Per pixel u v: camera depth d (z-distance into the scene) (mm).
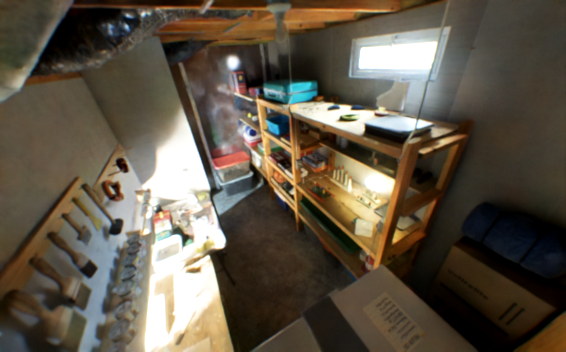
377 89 1721
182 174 2254
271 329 1824
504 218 1032
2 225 610
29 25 508
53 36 828
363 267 1788
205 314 1264
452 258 1179
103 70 1606
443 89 1304
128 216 1519
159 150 2041
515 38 981
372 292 1208
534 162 1051
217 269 2387
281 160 2823
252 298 2071
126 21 907
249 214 3188
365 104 1878
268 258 2468
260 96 2600
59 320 616
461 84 1216
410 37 1420
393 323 1065
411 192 1735
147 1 818
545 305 878
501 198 1214
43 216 766
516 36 977
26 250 635
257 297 2076
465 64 1172
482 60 1105
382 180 1975
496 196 1232
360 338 1020
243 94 3024
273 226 2926
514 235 976
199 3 896
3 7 468
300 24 1901
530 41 945
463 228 1135
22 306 538
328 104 2050
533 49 944
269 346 1018
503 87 1067
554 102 938
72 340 633
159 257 1666
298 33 2484
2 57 504
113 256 1139
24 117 842
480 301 1114
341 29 1858
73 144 1128
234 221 3074
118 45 942
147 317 905
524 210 1141
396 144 1099
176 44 2211
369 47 1718
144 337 833
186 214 2125
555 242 892
